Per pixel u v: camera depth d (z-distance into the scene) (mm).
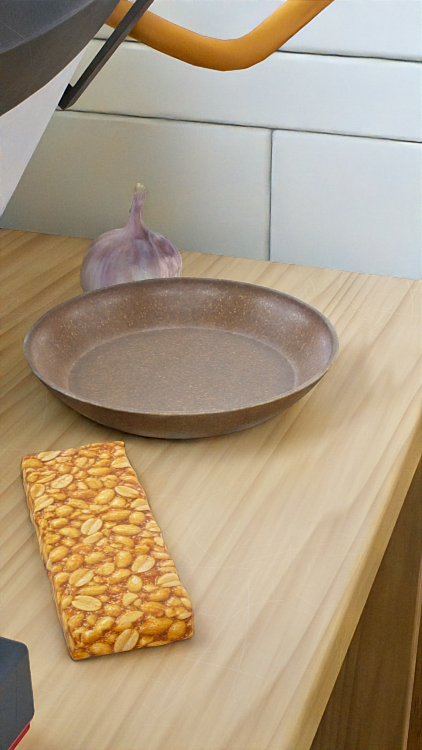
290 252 721
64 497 452
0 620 409
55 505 447
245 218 721
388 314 638
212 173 715
